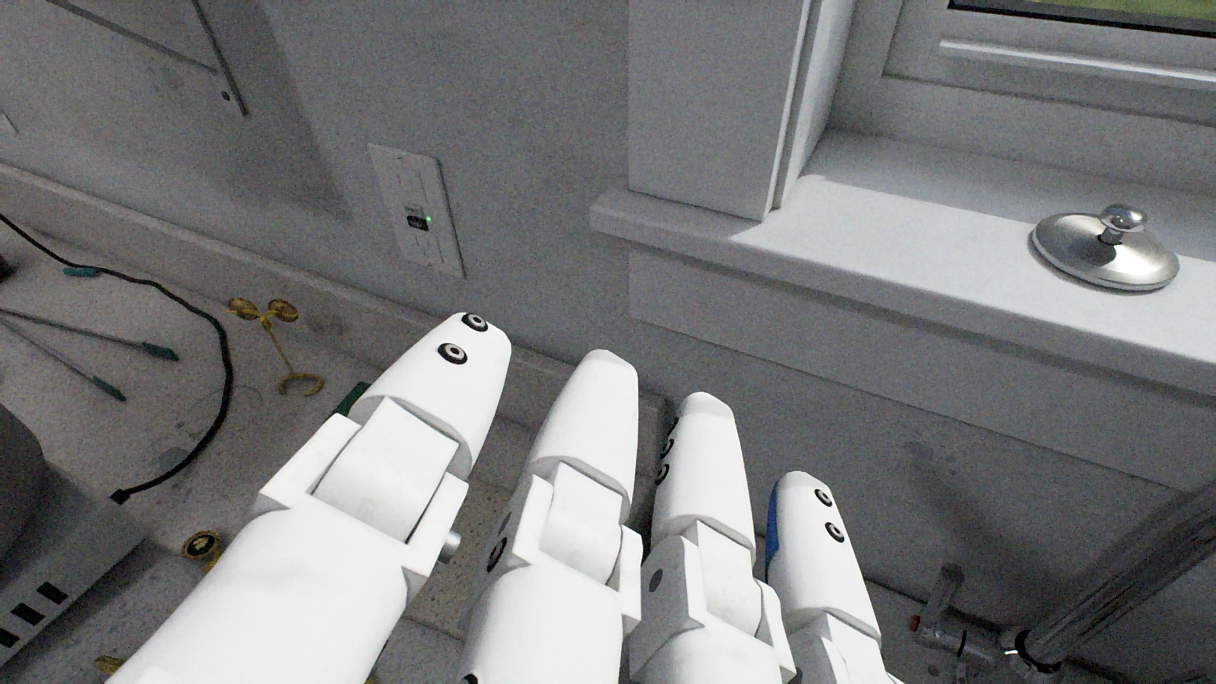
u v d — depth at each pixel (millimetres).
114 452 612
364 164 519
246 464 599
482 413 68
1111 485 392
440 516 53
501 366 77
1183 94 358
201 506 566
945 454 437
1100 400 340
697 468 87
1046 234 337
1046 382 348
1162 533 320
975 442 419
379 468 54
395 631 483
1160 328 292
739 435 527
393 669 463
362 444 55
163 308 769
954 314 316
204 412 647
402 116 463
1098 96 376
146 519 557
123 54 573
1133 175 388
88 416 646
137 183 728
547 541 62
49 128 739
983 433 411
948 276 323
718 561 74
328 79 473
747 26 296
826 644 72
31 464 475
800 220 363
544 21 362
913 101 417
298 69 481
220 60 512
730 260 357
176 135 622
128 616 495
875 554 549
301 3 436
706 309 428
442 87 428
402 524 53
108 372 691
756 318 413
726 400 505
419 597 495
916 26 395
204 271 731
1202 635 438
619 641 55
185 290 794
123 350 716
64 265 838
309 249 648
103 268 822
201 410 649
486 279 545
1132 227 312
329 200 575
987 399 372
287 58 479
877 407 438
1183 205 367
